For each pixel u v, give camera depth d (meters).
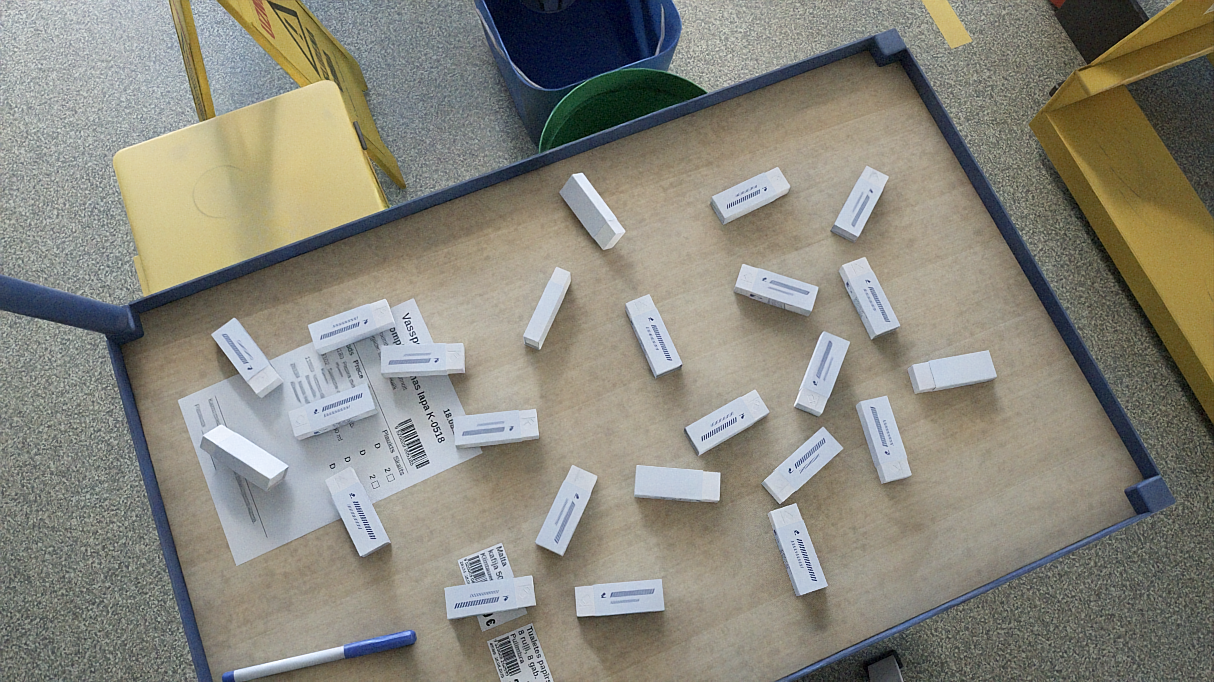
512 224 0.847
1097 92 1.508
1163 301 1.520
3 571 1.440
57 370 1.539
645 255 0.840
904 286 0.835
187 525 0.760
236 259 1.175
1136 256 1.544
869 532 0.768
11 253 1.601
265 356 0.803
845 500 0.776
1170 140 1.707
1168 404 1.554
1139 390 1.560
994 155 1.691
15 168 1.650
